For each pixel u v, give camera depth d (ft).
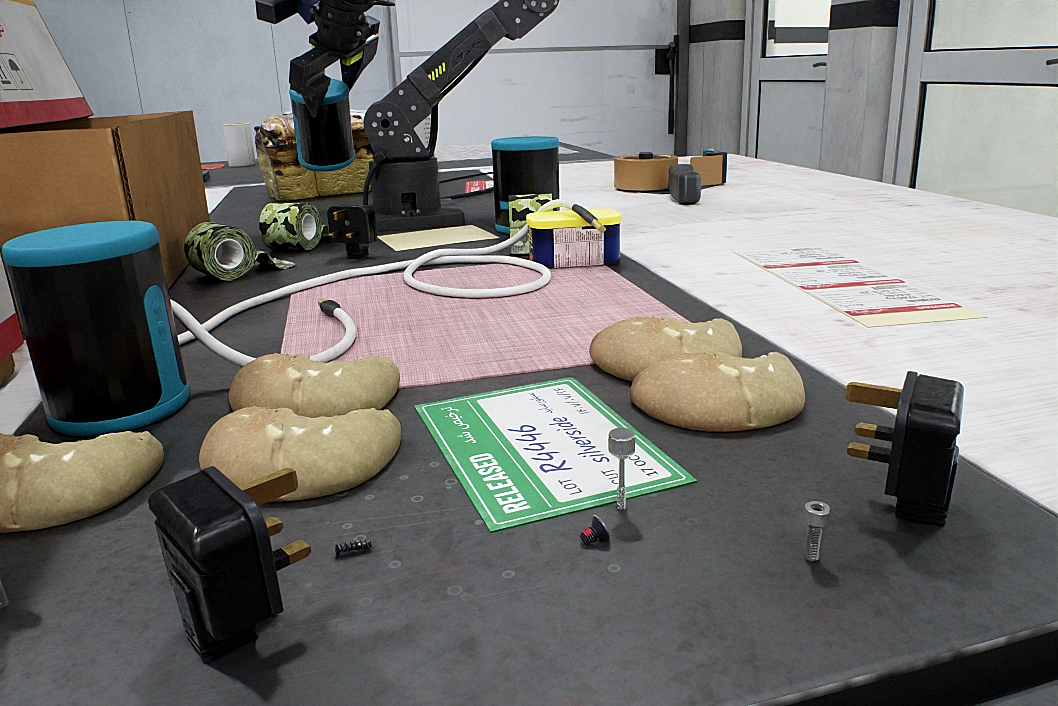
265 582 0.820
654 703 0.779
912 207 3.415
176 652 0.870
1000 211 3.275
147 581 1.000
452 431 1.399
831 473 1.208
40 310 1.339
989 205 3.419
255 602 0.823
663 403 1.392
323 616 0.927
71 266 1.317
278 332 2.000
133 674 0.837
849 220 3.164
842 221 3.148
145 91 13.197
